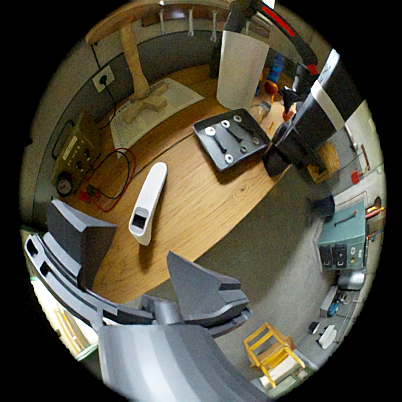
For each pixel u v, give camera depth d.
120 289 0.179
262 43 0.077
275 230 1.080
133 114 0.267
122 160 0.251
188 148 0.257
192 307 0.072
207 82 0.339
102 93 0.216
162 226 0.217
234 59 0.148
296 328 0.671
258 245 1.047
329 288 0.748
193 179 0.240
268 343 0.682
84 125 0.151
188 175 0.241
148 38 0.134
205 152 0.255
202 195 0.232
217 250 1.037
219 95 0.280
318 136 0.081
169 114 0.282
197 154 0.253
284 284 0.929
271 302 0.884
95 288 0.165
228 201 0.231
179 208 0.226
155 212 0.223
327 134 0.063
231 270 0.993
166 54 0.263
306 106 0.074
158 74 0.343
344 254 0.372
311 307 0.742
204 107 0.294
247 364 0.562
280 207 1.138
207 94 0.313
